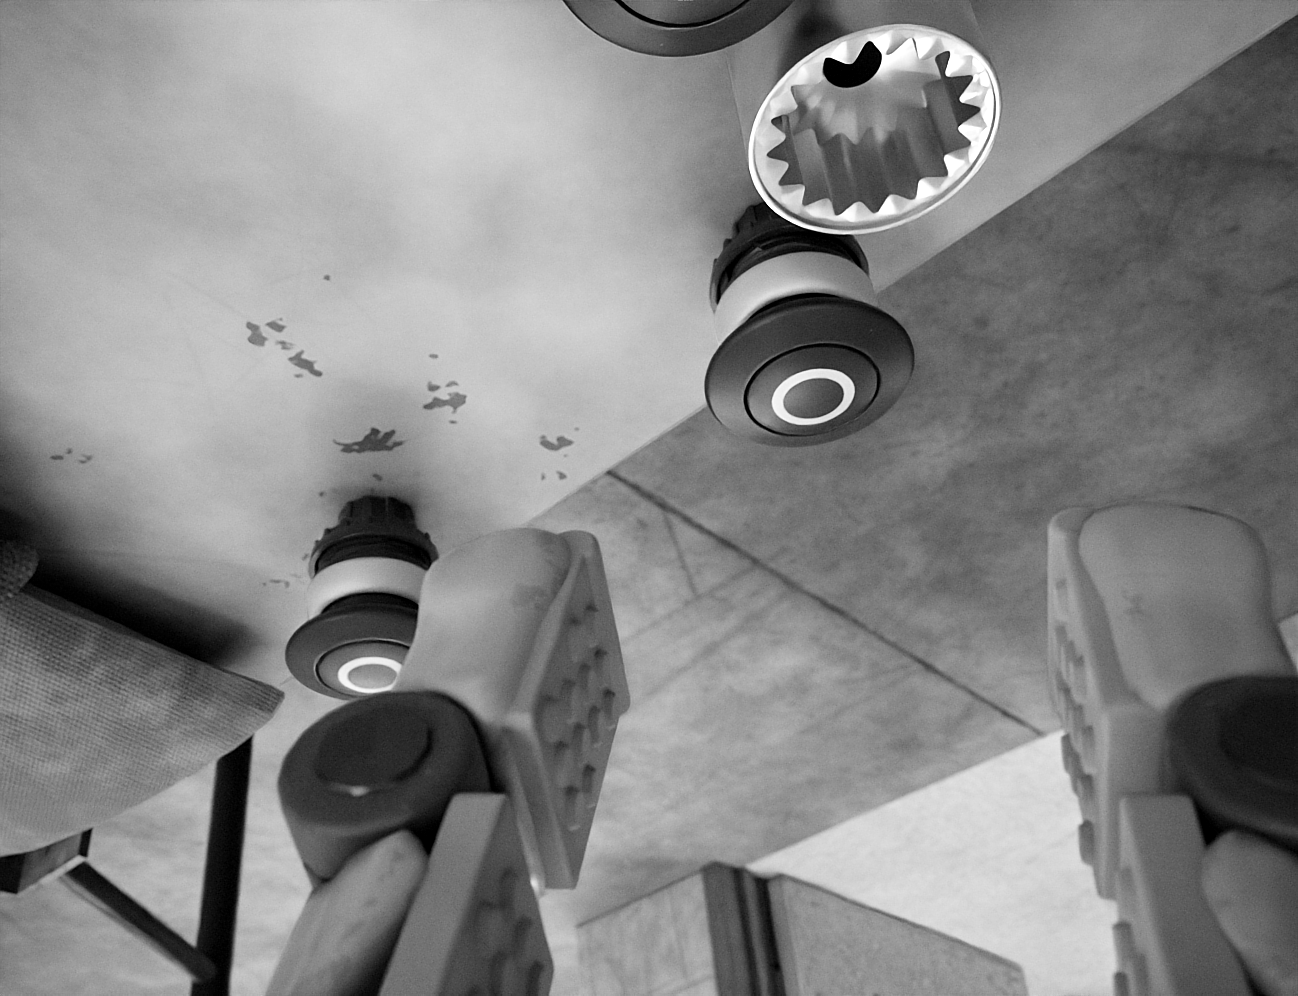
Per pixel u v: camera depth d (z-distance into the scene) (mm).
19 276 273
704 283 289
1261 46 1406
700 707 2325
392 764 90
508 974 86
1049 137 268
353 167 259
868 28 194
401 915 82
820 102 223
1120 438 1861
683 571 2015
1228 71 1425
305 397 305
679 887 2851
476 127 254
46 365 292
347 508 333
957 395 1766
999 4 245
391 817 88
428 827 89
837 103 224
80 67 240
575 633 103
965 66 201
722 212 274
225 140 253
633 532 1932
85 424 306
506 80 247
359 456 322
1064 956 3368
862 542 1996
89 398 300
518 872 90
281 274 278
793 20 201
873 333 246
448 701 96
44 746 358
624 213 273
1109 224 1566
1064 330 1691
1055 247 1585
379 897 83
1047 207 1538
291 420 310
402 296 285
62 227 265
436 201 267
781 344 245
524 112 253
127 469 319
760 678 2268
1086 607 95
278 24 236
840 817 2695
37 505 326
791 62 198
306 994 79
